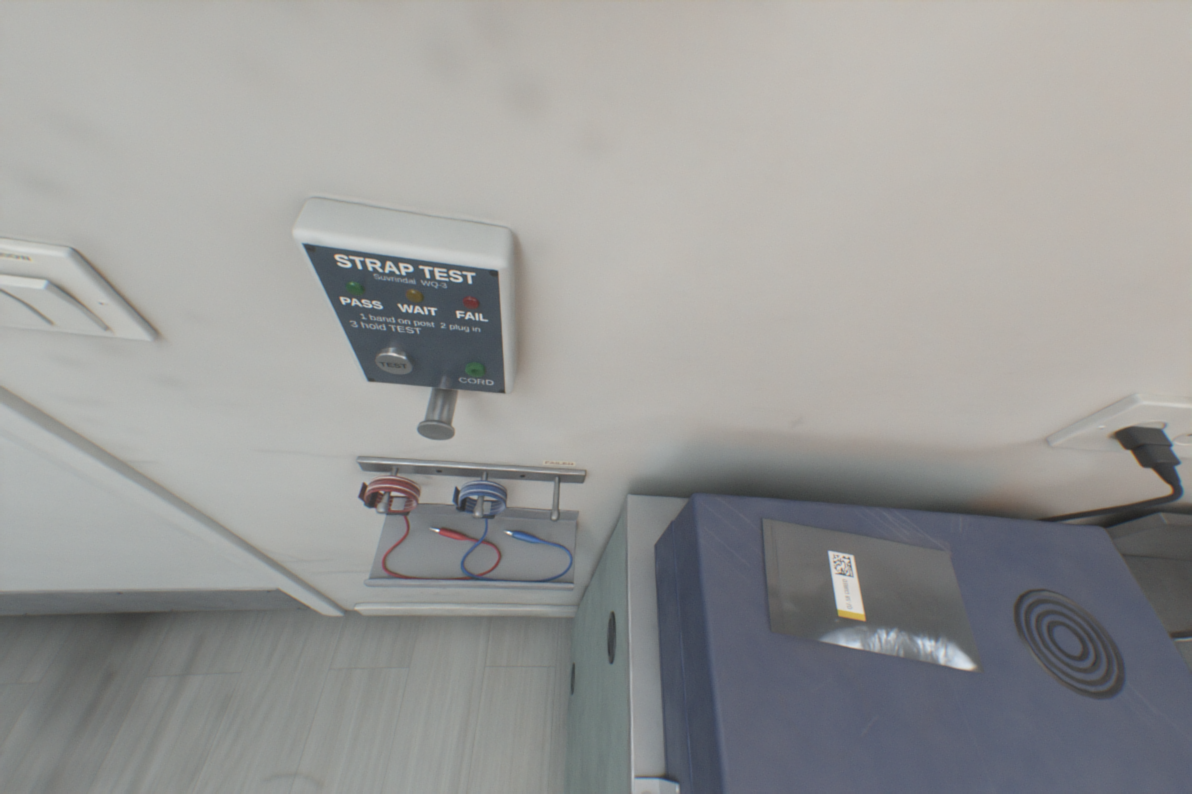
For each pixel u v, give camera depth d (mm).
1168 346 435
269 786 1156
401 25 242
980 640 422
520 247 343
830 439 567
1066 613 446
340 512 762
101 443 578
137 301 395
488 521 769
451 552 738
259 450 594
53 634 1248
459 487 687
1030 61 258
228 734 1190
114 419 537
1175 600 733
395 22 241
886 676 396
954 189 311
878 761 367
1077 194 317
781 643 395
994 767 378
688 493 703
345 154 293
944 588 435
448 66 255
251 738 1191
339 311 345
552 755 1244
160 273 371
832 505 466
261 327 416
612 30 241
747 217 323
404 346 375
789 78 259
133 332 410
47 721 1172
